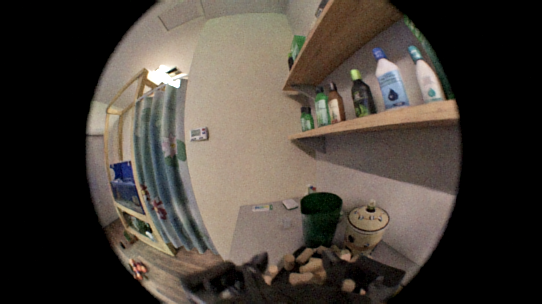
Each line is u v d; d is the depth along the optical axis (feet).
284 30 2.232
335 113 1.013
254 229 1.452
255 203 2.354
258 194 2.354
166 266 1.369
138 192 1.896
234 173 2.261
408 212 0.445
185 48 2.750
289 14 1.937
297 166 2.449
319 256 0.665
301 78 1.679
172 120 2.189
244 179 2.297
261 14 2.069
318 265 0.467
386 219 0.552
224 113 2.172
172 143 2.216
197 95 2.047
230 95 2.167
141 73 1.542
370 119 0.469
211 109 2.123
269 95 2.288
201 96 2.065
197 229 2.436
